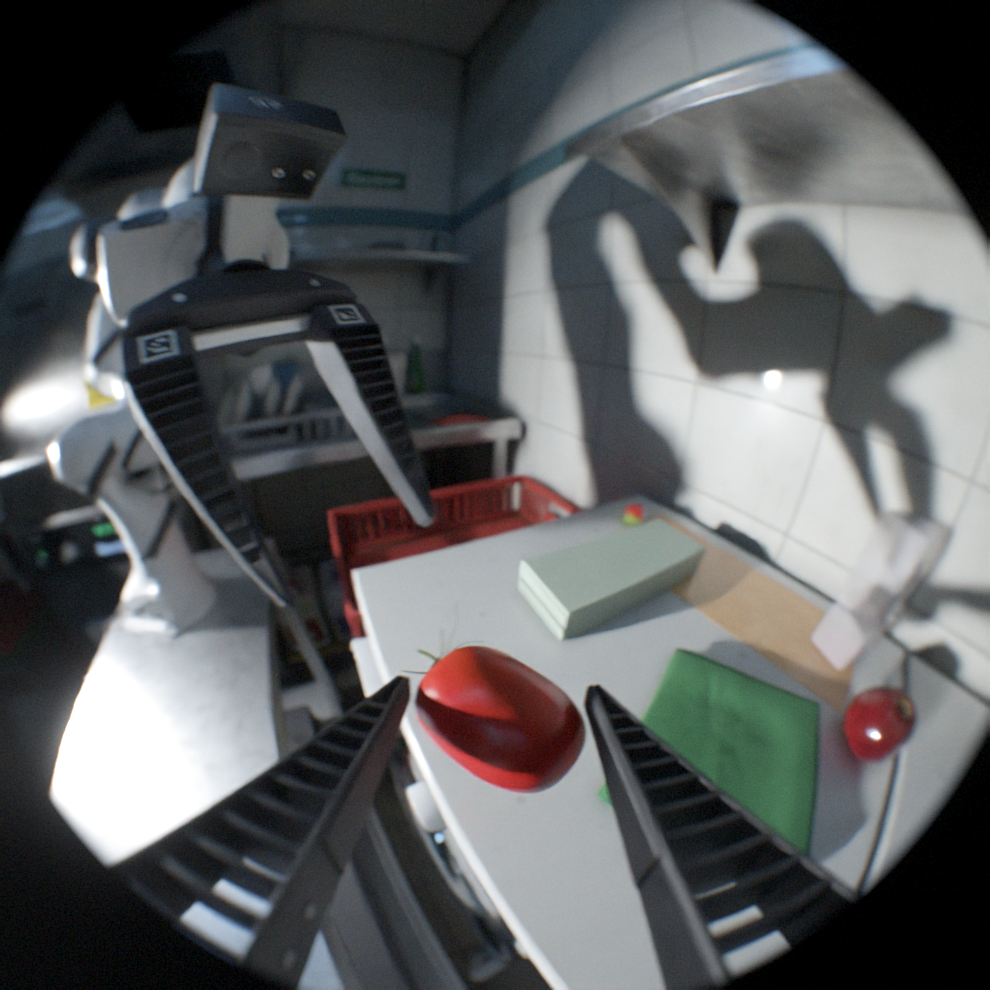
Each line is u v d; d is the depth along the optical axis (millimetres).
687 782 55
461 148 1034
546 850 130
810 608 318
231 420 742
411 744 225
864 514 290
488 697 100
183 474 89
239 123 52
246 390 725
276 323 143
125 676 250
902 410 220
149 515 327
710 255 400
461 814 155
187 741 218
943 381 157
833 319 279
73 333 273
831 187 176
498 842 137
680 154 254
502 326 1068
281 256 163
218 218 103
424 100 850
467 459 1516
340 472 1471
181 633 367
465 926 329
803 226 261
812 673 226
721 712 208
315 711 766
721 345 464
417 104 850
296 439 836
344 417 956
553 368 888
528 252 857
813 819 90
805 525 383
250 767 225
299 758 58
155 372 87
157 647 323
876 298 211
